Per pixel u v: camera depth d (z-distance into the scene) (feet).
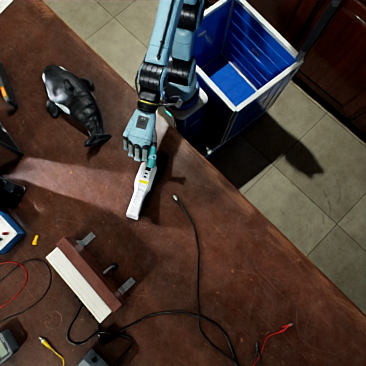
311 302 3.199
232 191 3.474
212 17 5.004
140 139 2.707
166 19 2.477
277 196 6.382
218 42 5.913
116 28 7.357
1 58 3.915
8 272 3.329
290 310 3.186
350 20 4.752
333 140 6.626
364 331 3.128
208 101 5.018
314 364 3.072
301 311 3.182
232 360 3.095
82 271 2.920
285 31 5.977
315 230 6.213
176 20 2.544
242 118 5.110
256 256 3.312
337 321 3.154
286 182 6.443
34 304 3.242
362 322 3.147
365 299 5.908
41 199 3.499
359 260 6.068
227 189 3.480
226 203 3.445
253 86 6.208
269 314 3.182
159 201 3.466
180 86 4.182
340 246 6.135
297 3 5.278
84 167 3.572
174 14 2.489
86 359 2.871
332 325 3.147
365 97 5.630
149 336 3.160
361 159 6.520
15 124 3.710
